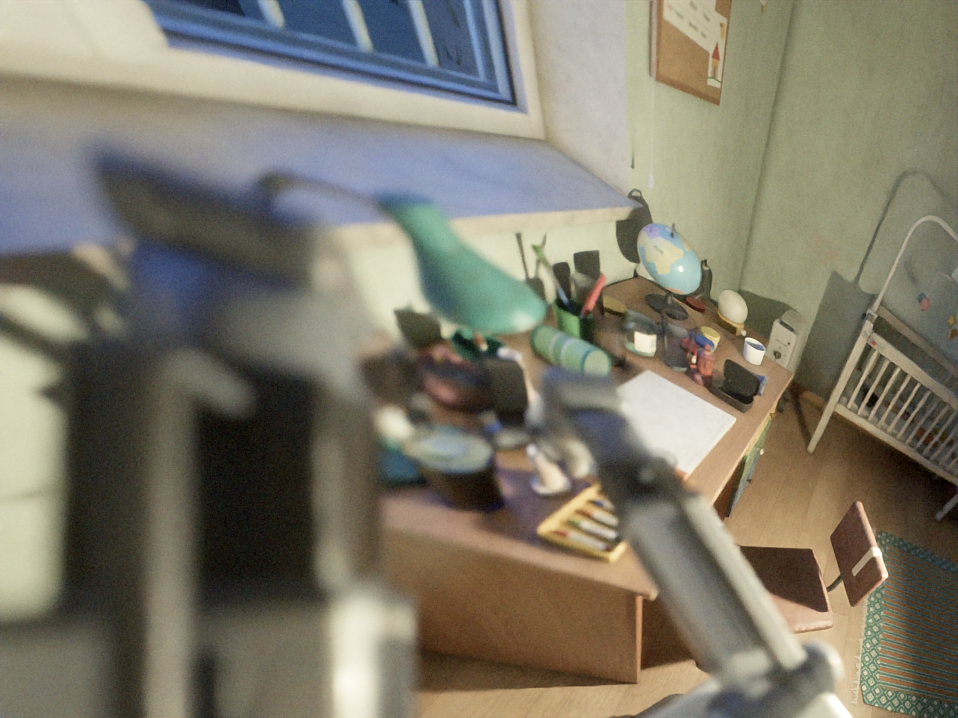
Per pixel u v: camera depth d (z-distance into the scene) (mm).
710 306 1603
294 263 209
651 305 1088
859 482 2474
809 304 2165
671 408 894
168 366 156
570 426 369
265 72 491
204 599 165
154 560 148
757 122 1479
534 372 742
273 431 189
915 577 2242
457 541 521
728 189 1481
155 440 152
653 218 1105
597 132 875
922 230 1890
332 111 559
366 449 232
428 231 356
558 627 772
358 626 198
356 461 222
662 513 374
